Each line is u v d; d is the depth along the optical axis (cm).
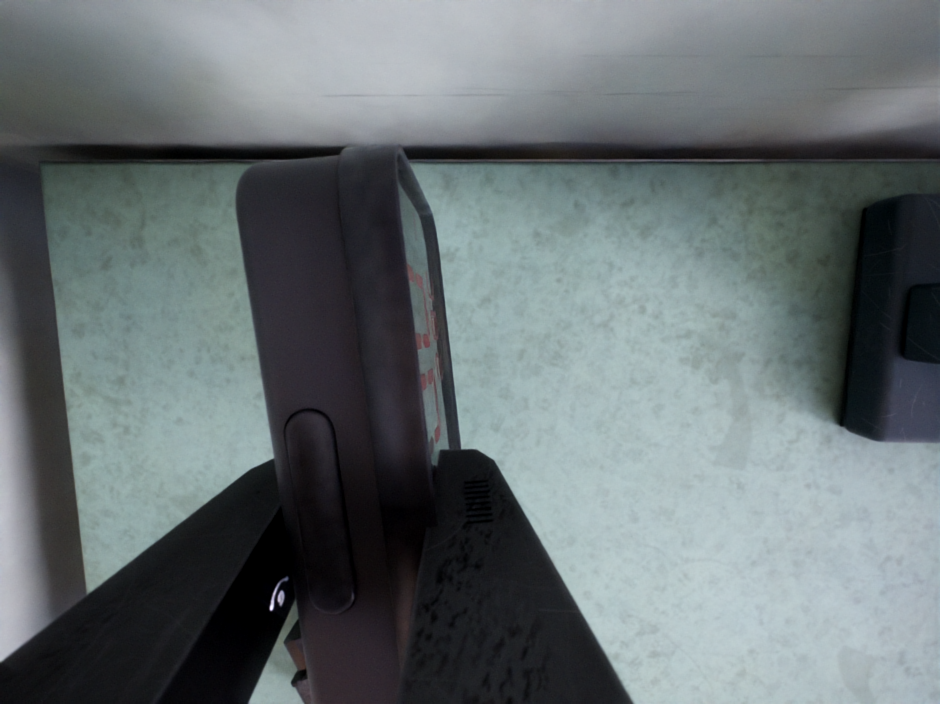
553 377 21.3
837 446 21.3
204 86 15.4
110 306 21.4
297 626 21.7
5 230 24.1
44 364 26.3
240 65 14.0
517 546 7.8
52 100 16.5
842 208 20.0
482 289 20.9
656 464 21.7
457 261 20.7
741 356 20.9
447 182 20.3
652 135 19.4
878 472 21.4
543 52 13.2
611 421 21.5
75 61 13.8
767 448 21.4
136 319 21.4
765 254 20.3
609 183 20.1
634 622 22.7
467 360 21.3
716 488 21.7
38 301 25.9
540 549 7.8
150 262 21.1
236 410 21.9
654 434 21.5
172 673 6.0
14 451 24.7
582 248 20.5
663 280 20.6
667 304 20.7
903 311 18.2
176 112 17.4
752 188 20.0
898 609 22.3
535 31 12.2
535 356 21.2
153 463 22.3
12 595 24.7
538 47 12.9
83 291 21.3
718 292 20.6
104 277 21.2
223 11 11.4
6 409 24.3
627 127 18.6
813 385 21.0
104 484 22.5
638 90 15.4
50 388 26.7
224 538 8.3
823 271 20.4
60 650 6.5
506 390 21.4
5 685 6.0
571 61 13.6
